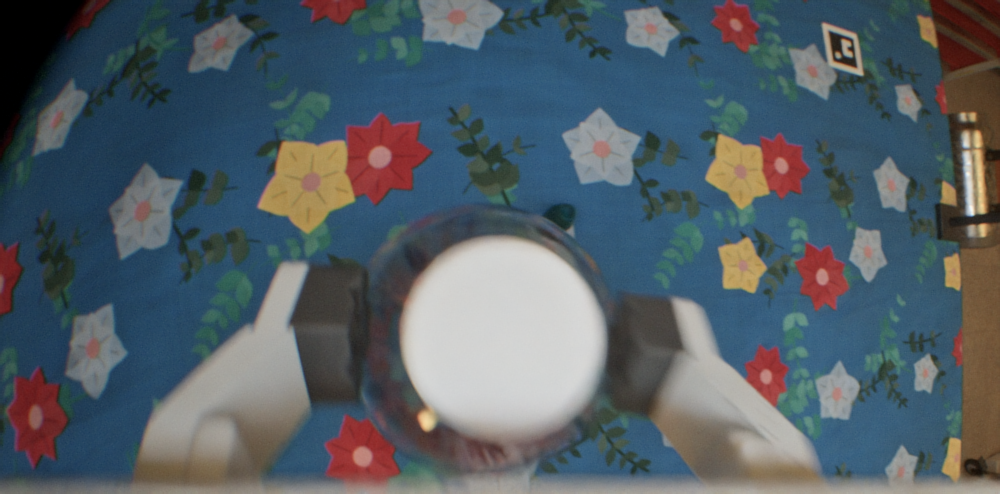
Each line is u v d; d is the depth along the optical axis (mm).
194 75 210
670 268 524
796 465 83
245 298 305
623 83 447
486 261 65
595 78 430
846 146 624
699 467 98
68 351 200
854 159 636
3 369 140
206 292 282
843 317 676
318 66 283
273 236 307
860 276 681
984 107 2011
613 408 96
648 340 86
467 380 68
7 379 146
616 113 452
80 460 223
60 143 125
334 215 334
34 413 179
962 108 1914
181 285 266
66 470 213
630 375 89
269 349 53
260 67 250
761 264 587
